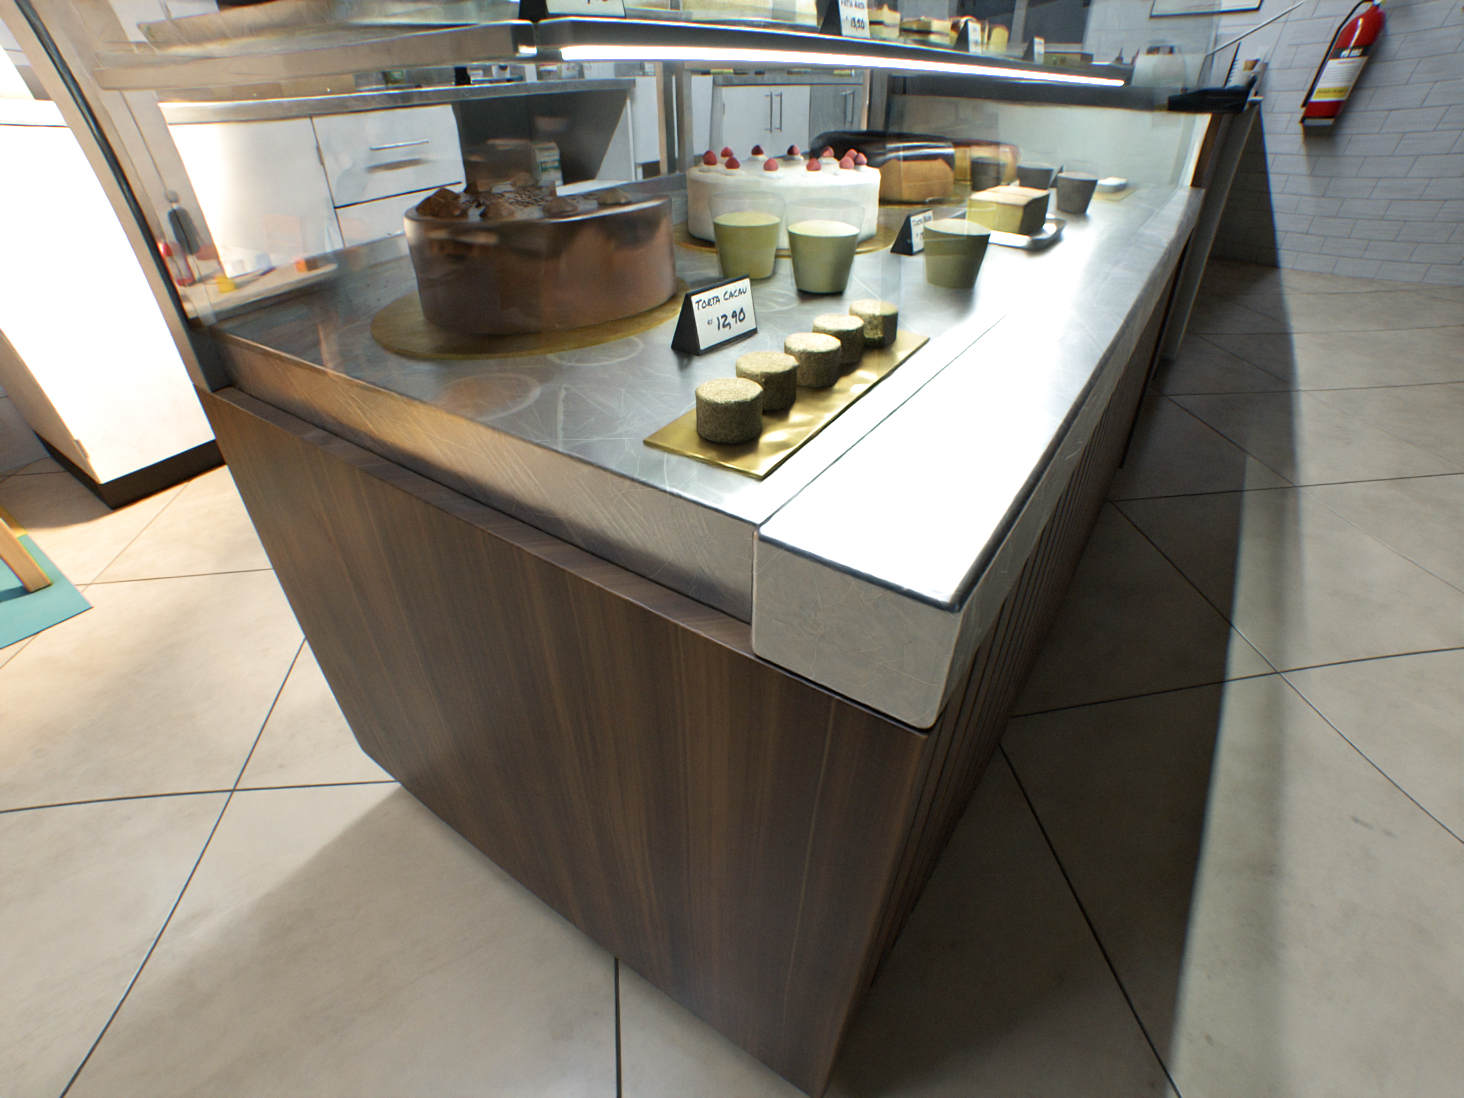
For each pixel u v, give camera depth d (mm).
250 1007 760
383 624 614
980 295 603
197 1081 703
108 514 1683
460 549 446
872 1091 693
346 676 795
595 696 435
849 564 267
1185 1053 709
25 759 1054
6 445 1882
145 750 1069
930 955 814
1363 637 1246
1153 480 1748
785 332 515
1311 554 1472
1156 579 1411
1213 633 1270
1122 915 839
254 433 588
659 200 521
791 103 3454
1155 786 998
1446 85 3194
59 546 1565
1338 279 3619
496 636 478
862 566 265
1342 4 3244
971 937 829
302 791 1013
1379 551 1477
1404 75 3241
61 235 1404
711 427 360
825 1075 558
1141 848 915
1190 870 883
